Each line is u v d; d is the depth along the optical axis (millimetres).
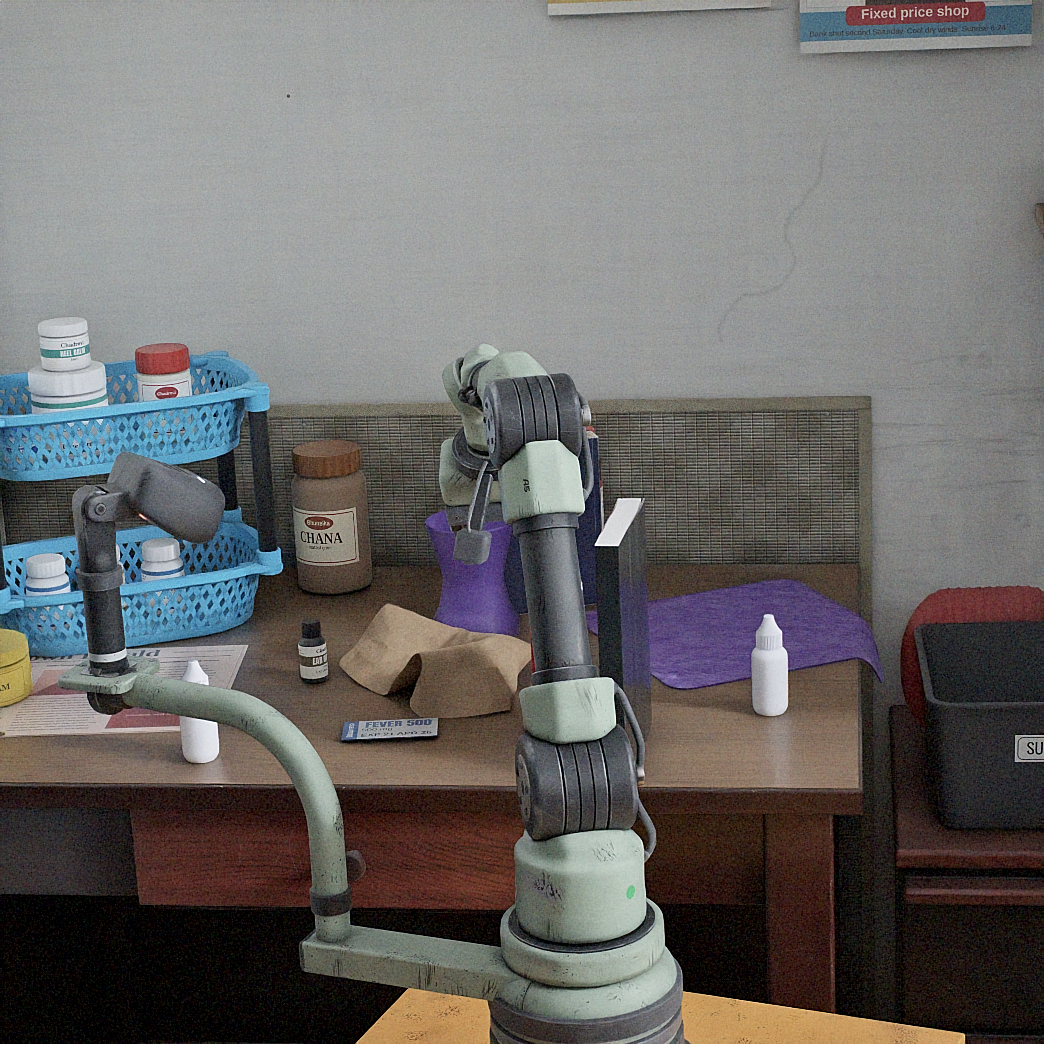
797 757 2104
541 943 1713
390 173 2587
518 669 2300
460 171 2577
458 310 2620
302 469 2570
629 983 1712
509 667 2271
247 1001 2827
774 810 2045
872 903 2747
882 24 2454
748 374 2599
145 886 2162
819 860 2080
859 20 2456
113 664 1838
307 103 2577
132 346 2679
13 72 2608
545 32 2523
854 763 2085
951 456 2597
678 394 2615
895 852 2299
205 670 2385
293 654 2424
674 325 2594
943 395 2579
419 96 2559
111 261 2654
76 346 2435
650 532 2657
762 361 2593
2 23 2594
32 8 2585
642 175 2553
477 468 1963
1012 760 2295
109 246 2650
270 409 2671
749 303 2577
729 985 2742
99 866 2182
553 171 2564
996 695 2507
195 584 2443
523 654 2307
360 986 2802
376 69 2557
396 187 2590
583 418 1745
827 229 2544
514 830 2100
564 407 1718
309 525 2579
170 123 2602
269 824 2129
